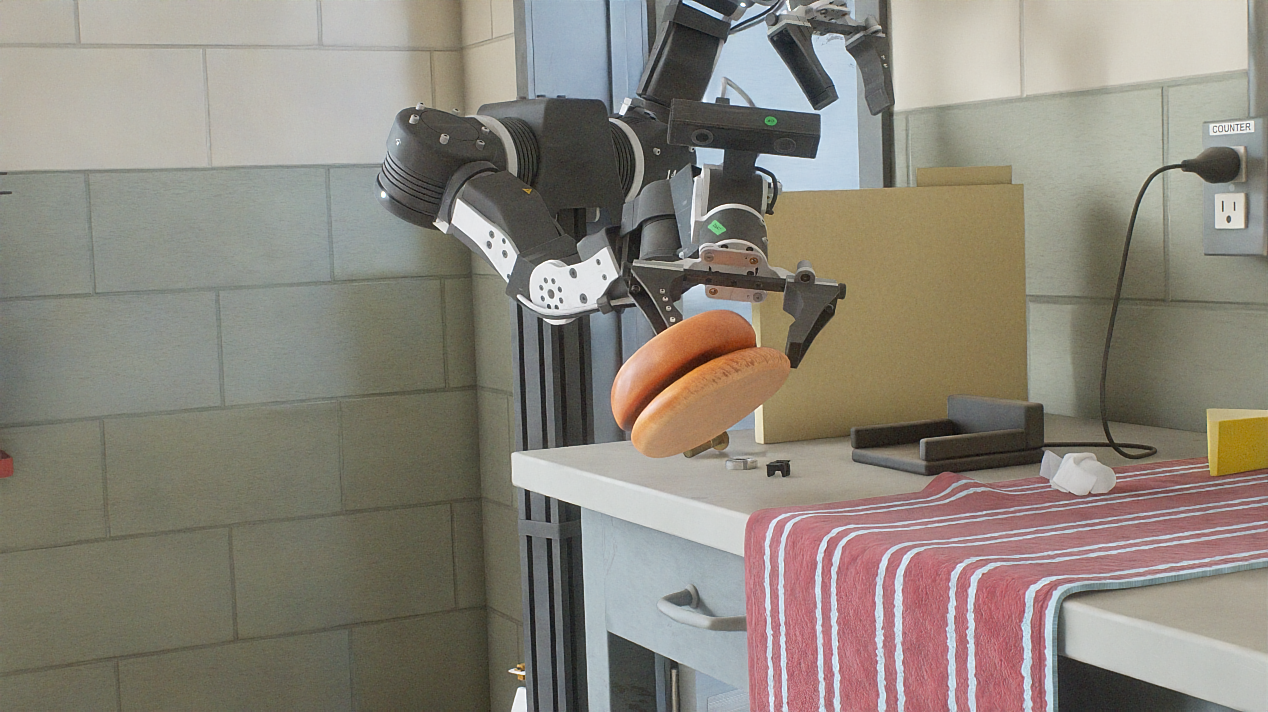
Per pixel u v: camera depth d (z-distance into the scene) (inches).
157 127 117.19
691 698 121.29
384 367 125.05
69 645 116.55
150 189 117.22
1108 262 67.98
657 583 60.29
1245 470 53.63
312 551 123.48
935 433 60.77
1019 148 72.23
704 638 57.53
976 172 68.49
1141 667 36.06
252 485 121.35
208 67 118.45
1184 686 35.00
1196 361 64.20
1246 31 61.02
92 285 115.92
